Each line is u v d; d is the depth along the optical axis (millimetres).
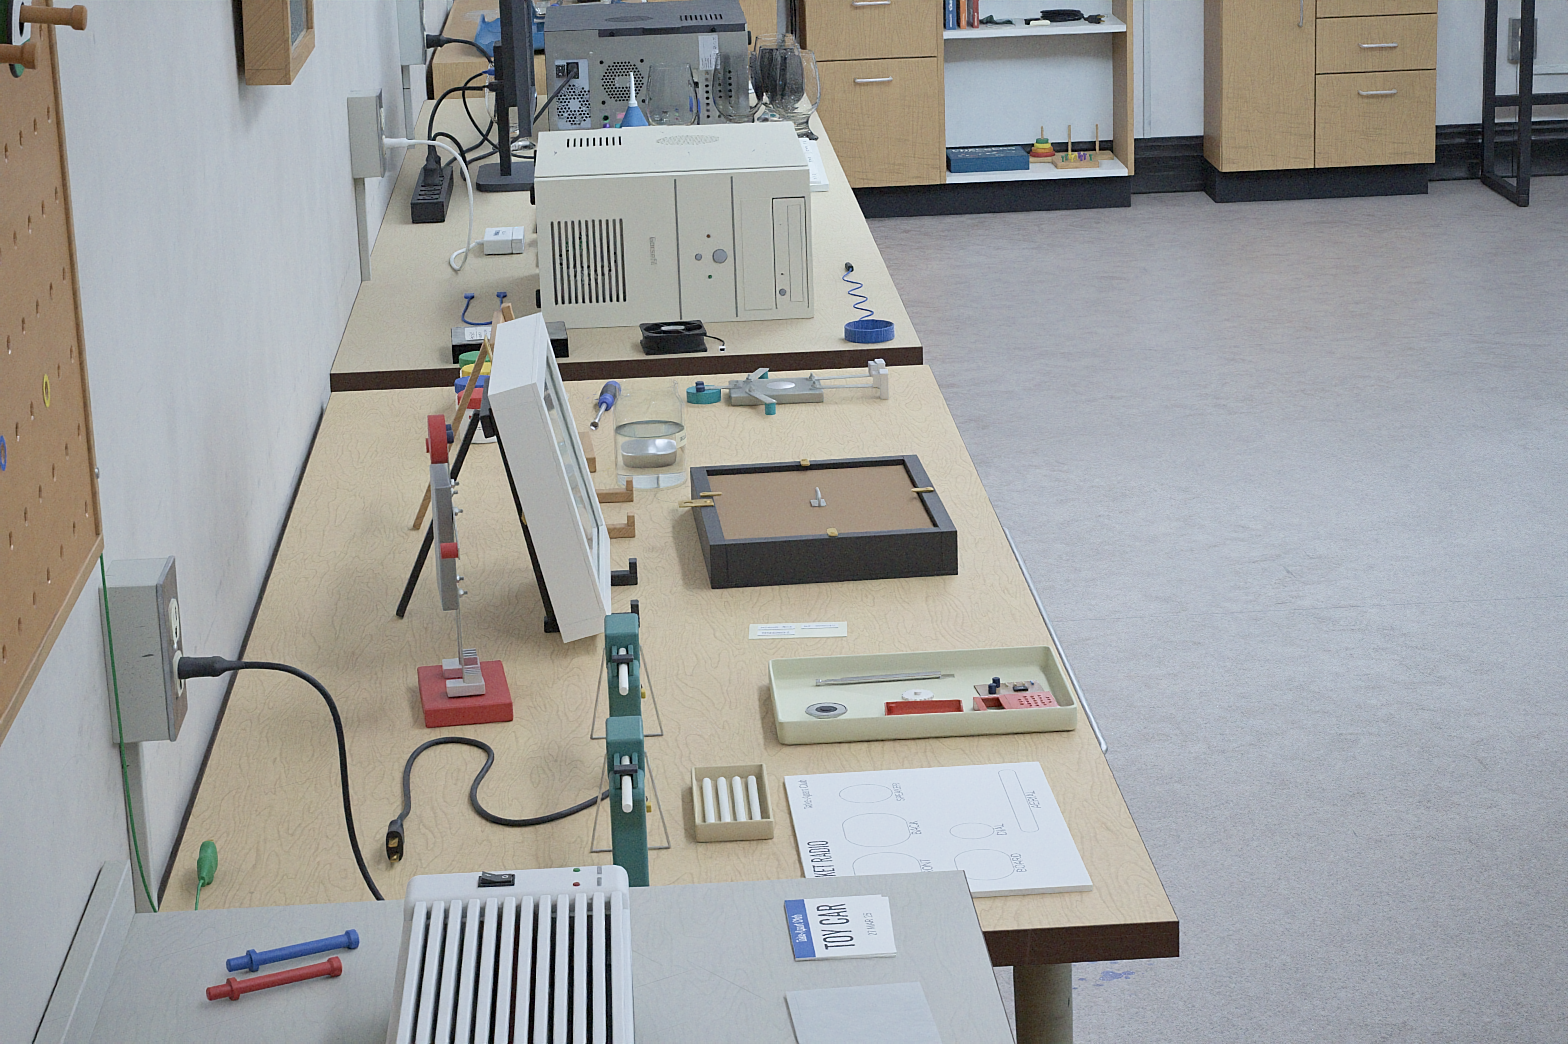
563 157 4419
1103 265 8355
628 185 4266
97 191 2354
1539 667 5147
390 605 3132
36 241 1932
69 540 1995
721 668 2911
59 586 1953
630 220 4279
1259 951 4111
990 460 6502
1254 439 6590
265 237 3449
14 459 1830
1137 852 2451
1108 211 9084
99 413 2316
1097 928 2320
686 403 3887
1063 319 7747
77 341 2059
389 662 2960
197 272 2885
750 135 4548
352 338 4305
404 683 2900
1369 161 9059
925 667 2869
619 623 2666
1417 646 5270
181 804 2629
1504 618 5397
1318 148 9041
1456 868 4354
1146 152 9300
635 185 4267
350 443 3755
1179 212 9033
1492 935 4135
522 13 5172
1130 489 6255
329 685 2902
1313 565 5727
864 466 3422
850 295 4462
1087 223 8922
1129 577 5695
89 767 2204
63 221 2029
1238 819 4555
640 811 2362
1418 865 4369
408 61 5764
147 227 2594
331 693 2880
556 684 2883
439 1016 1852
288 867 2481
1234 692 5081
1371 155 9055
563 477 2916
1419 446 6492
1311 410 6807
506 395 2892
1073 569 5753
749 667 2911
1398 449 6475
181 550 2699
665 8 6036
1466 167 9361
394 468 3637
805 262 4307
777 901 2225
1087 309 7846
